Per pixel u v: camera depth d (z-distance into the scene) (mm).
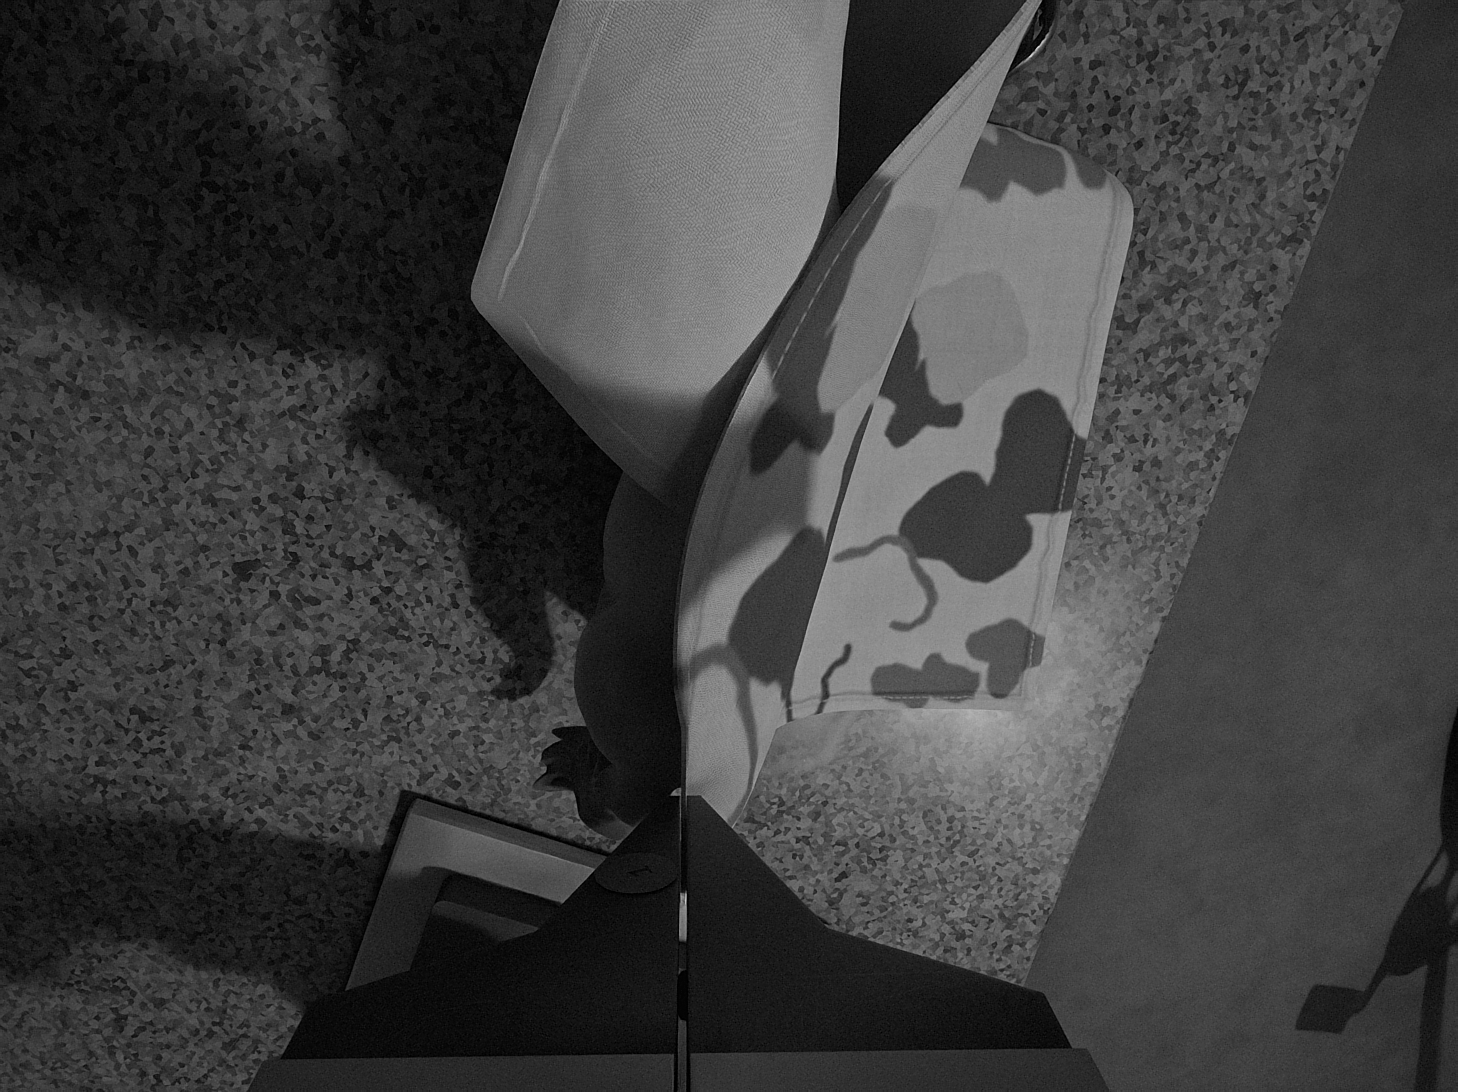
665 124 116
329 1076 68
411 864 304
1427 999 1479
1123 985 1431
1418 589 1258
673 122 115
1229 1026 1469
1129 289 273
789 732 310
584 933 90
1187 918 1400
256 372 264
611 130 119
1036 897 336
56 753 295
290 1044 73
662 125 116
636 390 144
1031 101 256
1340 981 1456
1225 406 286
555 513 282
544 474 278
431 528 281
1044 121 258
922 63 182
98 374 262
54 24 235
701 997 78
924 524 289
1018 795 323
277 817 307
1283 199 268
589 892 99
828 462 167
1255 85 258
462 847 303
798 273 130
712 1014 77
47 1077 332
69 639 284
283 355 263
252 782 303
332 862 313
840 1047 73
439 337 265
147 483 272
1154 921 1398
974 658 304
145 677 289
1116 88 256
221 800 304
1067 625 305
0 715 290
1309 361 1153
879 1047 74
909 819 323
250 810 306
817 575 177
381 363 266
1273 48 256
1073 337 274
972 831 326
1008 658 305
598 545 286
